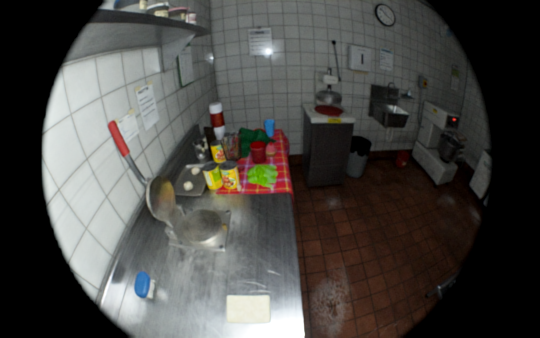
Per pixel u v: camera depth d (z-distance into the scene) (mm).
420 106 1859
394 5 1154
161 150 846
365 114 1999
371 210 1614
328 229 1512
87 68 293
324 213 1678
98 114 392
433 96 1740
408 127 2051
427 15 1076
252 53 1657
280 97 1932
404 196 1677
